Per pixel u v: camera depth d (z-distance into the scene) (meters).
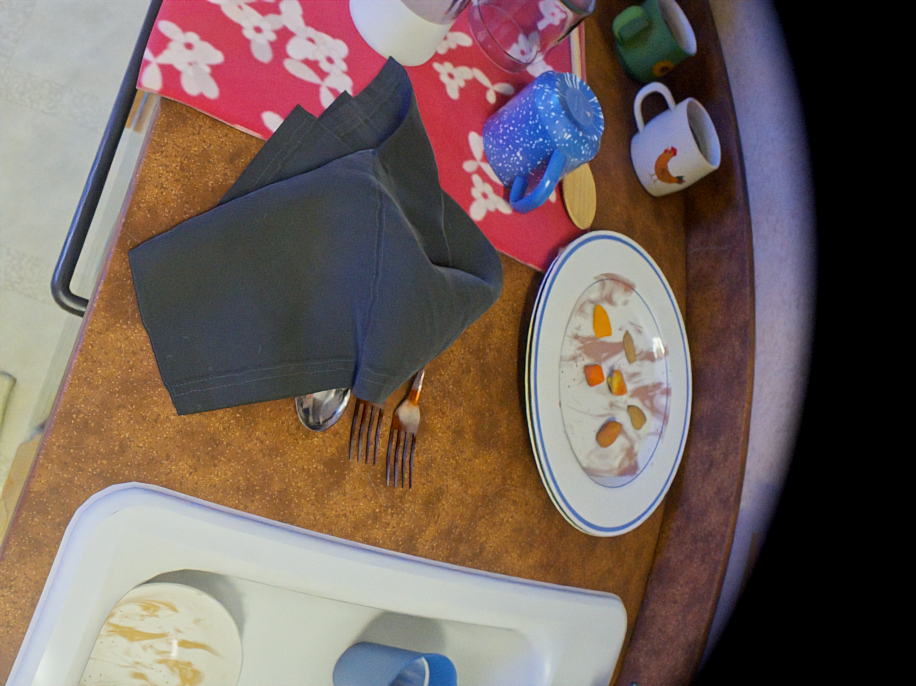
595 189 0.507
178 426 0.431
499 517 0.424
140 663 0.549
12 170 1.446
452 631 0.507
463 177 0.488
